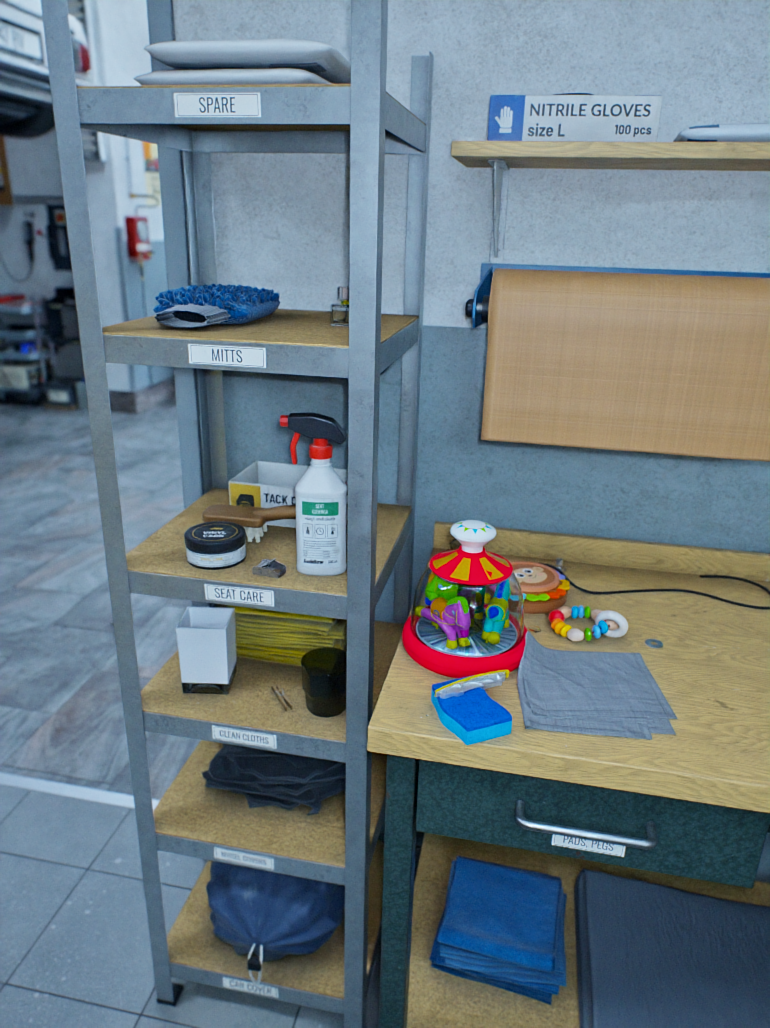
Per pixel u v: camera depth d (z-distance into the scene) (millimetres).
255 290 1212
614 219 1243
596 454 1382
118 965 1587
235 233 1376
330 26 1230
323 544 1142
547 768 913
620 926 1412
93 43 5129
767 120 1155
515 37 1183
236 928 1417
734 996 1290
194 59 955
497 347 1035
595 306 994
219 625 1340
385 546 1276
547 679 1047
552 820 965
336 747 1208
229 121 915
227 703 1286
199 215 1356
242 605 1151
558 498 1425
